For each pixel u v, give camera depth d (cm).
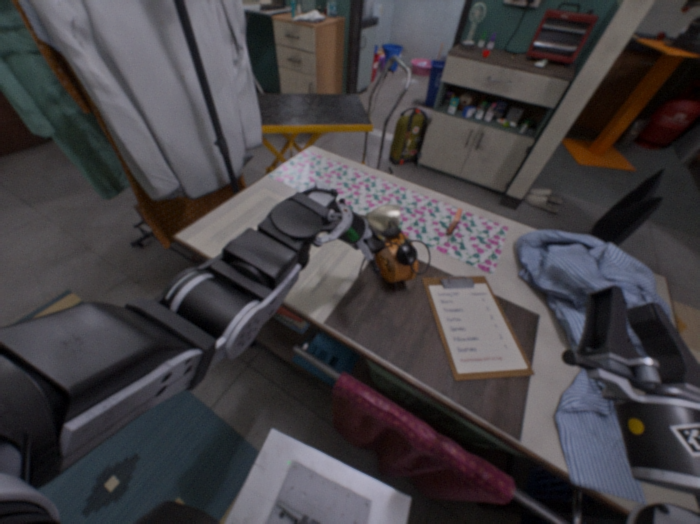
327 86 243.9
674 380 23.7
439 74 307.8
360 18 227.6
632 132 287.1
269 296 28.5
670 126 274.1
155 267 157.1
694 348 143.1
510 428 48.4
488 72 173.8
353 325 59.6
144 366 15.9
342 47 238.3
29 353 12.7
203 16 75.0
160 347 16.6
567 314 59.5
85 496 93.4
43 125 110.6
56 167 213.0
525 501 49.3
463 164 218.6
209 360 22.1
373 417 59.1
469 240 79.0
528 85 167.8
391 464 74.5
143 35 66.5
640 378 21.3
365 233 47.6
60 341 13.9
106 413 14.0
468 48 180.9
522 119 205.6
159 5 67.6
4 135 213.0
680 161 278.4
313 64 218.5
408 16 403.3
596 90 276.0
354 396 59.5
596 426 49.2
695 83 255.1
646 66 249.9
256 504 59.7
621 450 47.0
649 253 188.7
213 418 110.4
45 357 12.9
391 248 59.8
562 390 53.4
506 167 203.6
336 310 61.7
